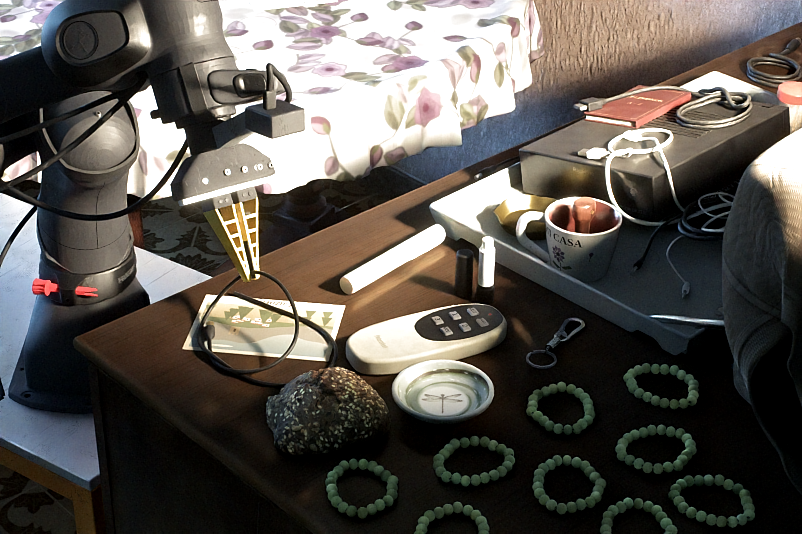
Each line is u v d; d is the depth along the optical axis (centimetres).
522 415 152.8
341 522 139.5
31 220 239.6
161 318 166.3
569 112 322.9
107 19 158.1
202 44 159.6
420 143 259.0
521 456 147.5
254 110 153.4
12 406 200.5
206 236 361.1
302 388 149.7
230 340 162.9
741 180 144.2
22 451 193.9
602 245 167.1
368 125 251.5
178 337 163.4
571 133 187.0
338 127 248.1
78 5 158.9
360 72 257.9
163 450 158.2
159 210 370.9
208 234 361.9
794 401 149.4
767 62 220.8
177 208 371.7
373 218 184.3
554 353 161.6
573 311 168.2
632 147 180.1
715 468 146.3
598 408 153.9
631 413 153.3
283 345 162.2
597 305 166.5
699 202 173.4
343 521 139.6
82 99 186.5
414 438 149.6
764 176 141.2
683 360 160.8
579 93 318.9
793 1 272.9
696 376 158.5
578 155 179.3
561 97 323.1
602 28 308.1
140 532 169.2
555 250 168.7
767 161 144.2
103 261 200.5
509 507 141.4
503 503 141.9
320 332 164.3
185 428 151.3
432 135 260.5
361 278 170.0
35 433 195.9
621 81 309.2
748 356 138.7
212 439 149.2
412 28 273.1
